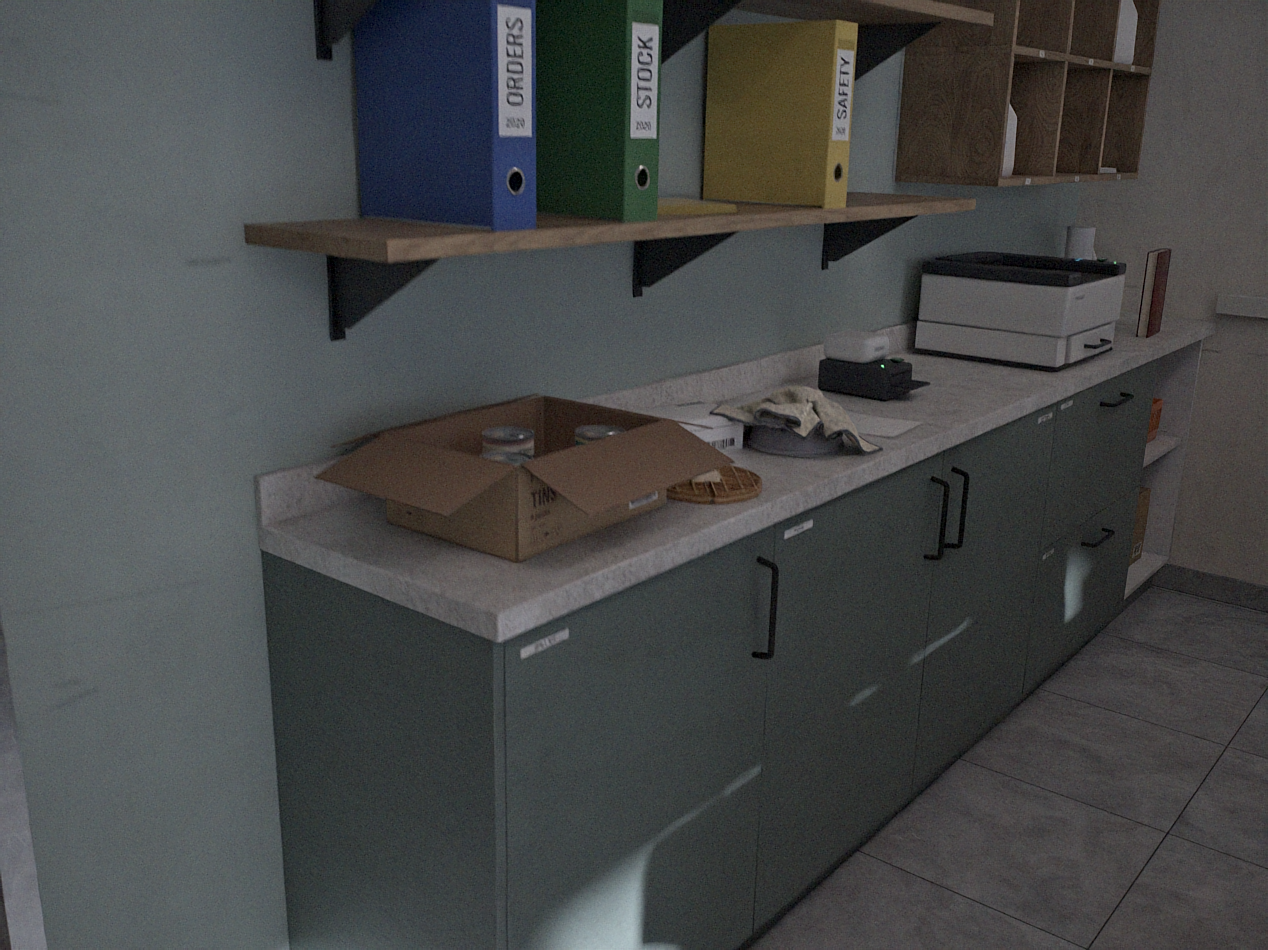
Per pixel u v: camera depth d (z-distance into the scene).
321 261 1.658
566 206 1.775
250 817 1.747
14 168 1.320
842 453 2.086
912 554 2.272
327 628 1.601
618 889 1.697
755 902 2.038
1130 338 3.362
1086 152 3.234
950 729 2.610
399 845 1.598
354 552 1.553
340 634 1.584
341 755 1.643
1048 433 2.737
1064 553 3.000
